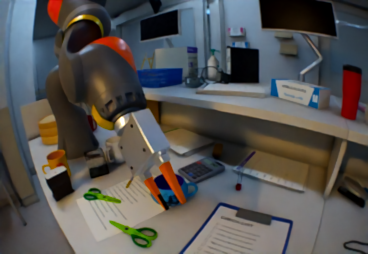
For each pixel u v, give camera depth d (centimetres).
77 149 80.5
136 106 32.9
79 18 33.4
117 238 40.8
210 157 75.6
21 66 159.4
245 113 56.5
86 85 30.6
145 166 32.0
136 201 55.1
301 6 70.3
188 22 278.1
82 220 45.3
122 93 30.5
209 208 51.6
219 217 47.3
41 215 134.1
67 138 78.5
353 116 41.9
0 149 125.4
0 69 99.1
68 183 55.3
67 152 81.1
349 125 38.1
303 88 57.1
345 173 56.1
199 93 76.7
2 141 114.7
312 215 41.8
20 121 175.7
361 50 129.1
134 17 350.3
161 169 28.6
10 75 149.4
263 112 52.5
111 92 30.1
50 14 39.2
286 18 79.8
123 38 424.6
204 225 45.1
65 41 31.7
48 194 54.1
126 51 35.2
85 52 30.2
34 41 389.2
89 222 45.0
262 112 52.7
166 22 135.0
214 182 63.3
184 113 108.4
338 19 136.4
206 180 64.7
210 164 70.9
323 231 34.9
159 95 78.9
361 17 106.8
